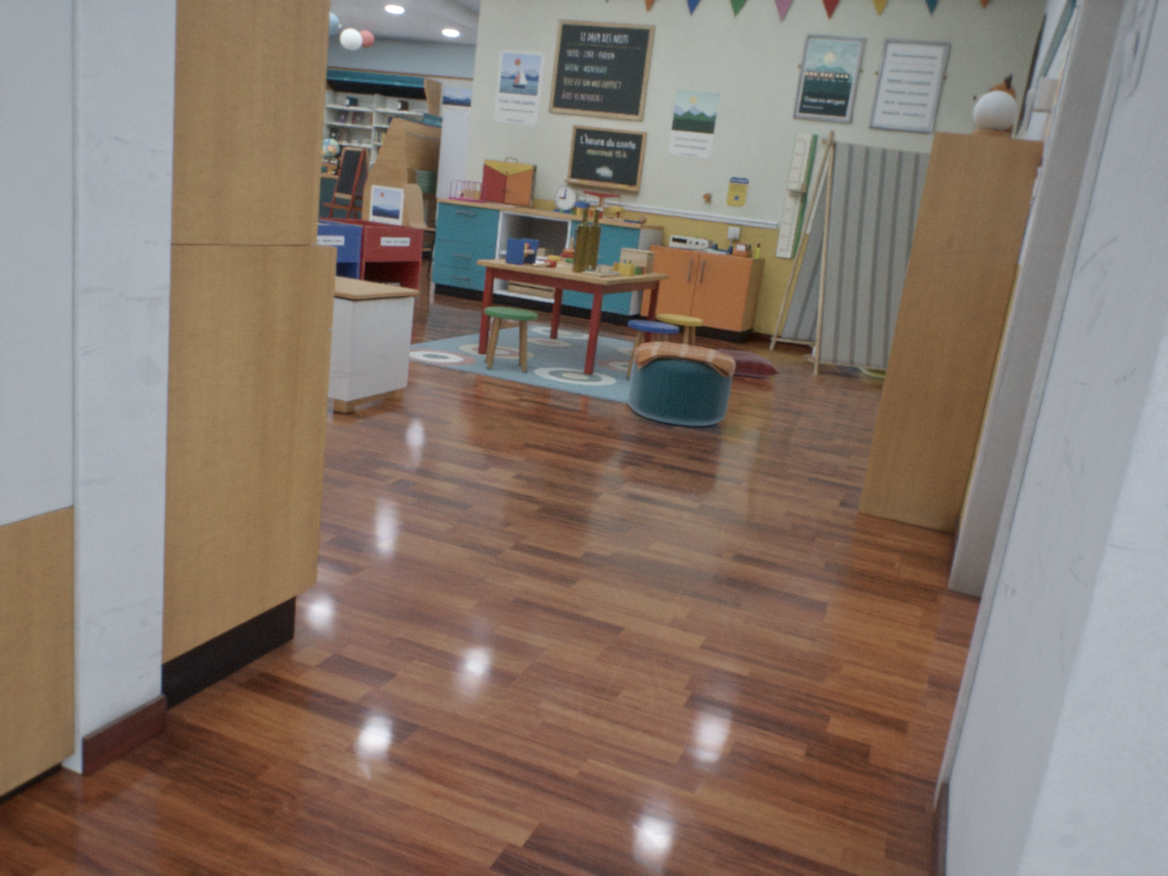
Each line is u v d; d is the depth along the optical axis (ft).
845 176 20.392
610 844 4.498
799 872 4.471
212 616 5.290
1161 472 2.299
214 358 4.901
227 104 4.635
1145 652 2.382
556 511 9.182
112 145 3.978
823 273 20.163
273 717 5.180
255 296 5.092
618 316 24.189
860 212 20.427
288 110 5.040
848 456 13.007
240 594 5.477
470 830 4.472
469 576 7.388
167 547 4.861
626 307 23.864
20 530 3.979
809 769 5.335
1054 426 3.869
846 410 16.400
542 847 4.418
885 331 20.269
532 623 6.715
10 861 3.926
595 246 17.619
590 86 25.114
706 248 23.866
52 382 3.978
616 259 23.738
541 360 17.401
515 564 7.743
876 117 22.737
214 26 4.462
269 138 4.950
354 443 10.616
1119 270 3.082
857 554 9.045
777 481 11.273
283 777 4.685
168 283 4.408
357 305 11.580
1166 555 2.327
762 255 24.304
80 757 4.497
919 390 9.957
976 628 4.905
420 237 21.601
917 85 22.296
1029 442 4.589
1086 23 7.299
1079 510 2.857
